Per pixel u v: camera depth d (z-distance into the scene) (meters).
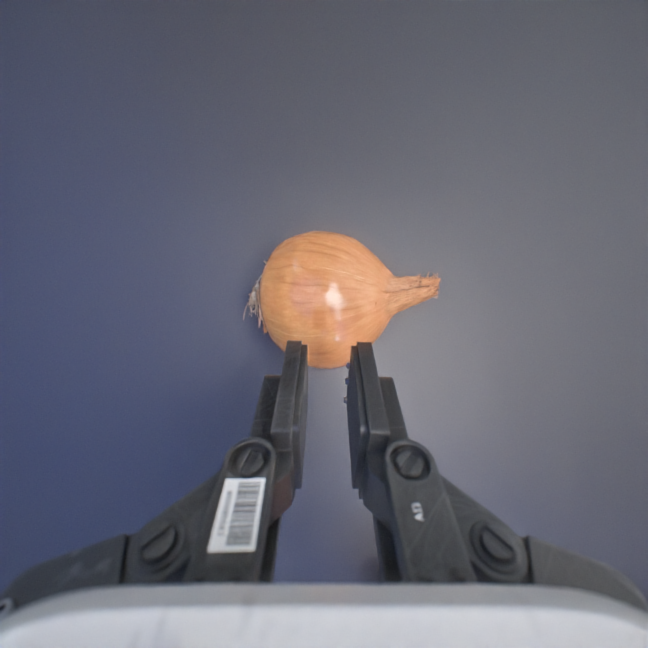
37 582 0.057
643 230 0.252
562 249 0.239
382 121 0.223
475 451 0.218
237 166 0.205
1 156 0.184
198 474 0.189
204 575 0.052
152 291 0.192
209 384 0.194
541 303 0.233
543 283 0.235
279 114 0.212
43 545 0.175
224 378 0.195
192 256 0.197
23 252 0.183
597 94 0.254
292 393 0.085
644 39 0.265
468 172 0.231
